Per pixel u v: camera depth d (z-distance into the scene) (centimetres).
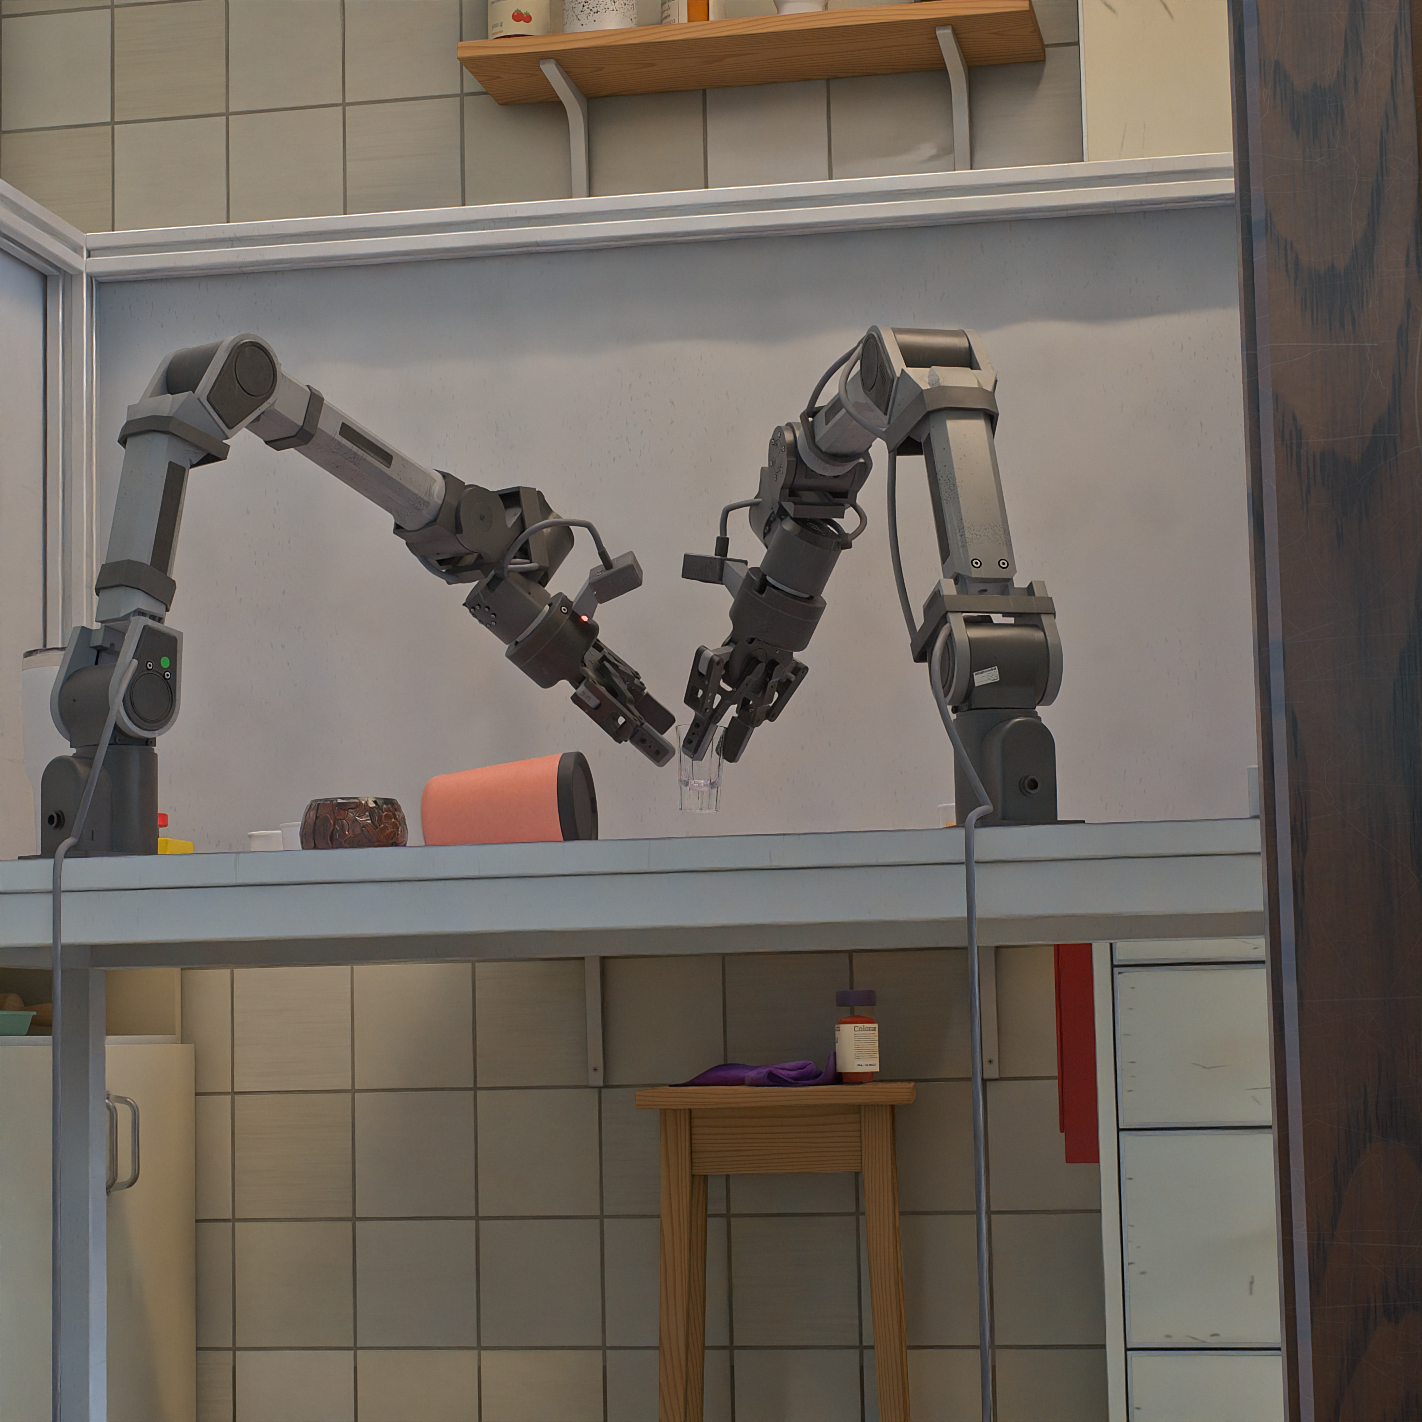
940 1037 357.7
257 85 385.9
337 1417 367.1
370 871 224.9
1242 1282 291.9
